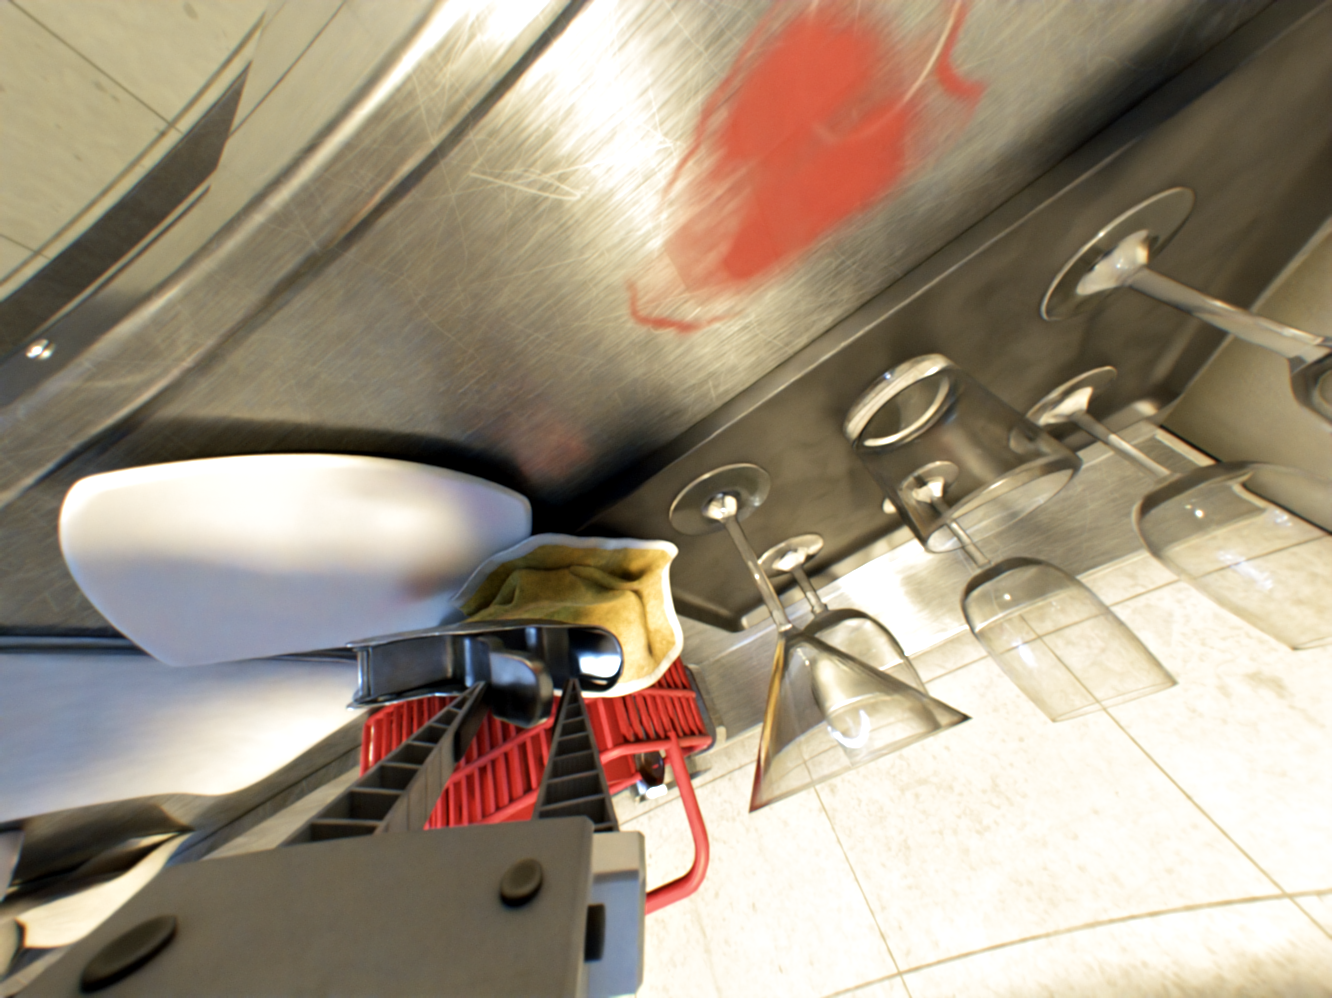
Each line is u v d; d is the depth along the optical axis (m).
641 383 0.224
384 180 0.131
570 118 0.140
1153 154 0.223
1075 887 0.447
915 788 0.517
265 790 0.452
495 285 0.168
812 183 0.178
